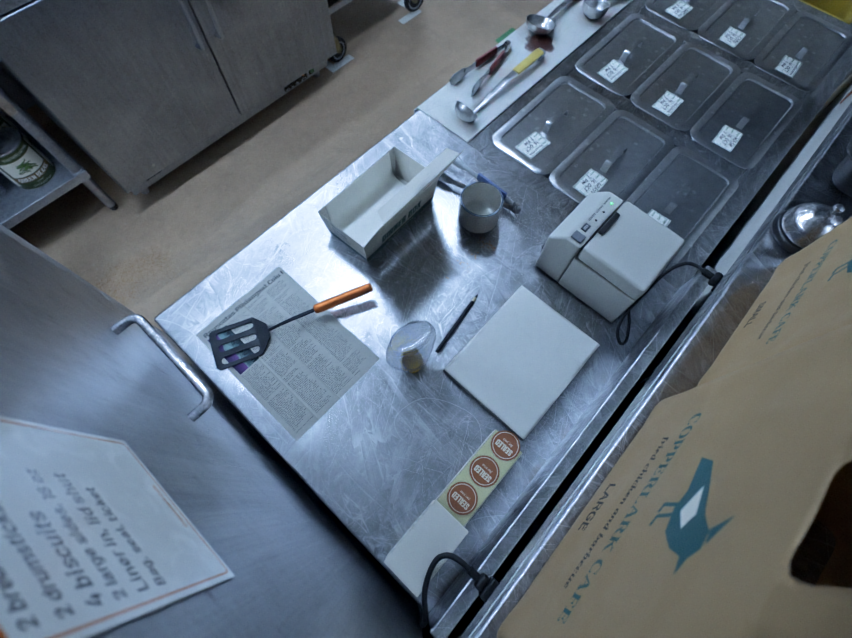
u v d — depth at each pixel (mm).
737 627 202
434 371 832
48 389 321
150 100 1690
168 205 2040
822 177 689
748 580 216
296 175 2123
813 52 1235
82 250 1939
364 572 659
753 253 632
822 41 1254
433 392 817
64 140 2175
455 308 884
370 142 2213
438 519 634
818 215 601
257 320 858
